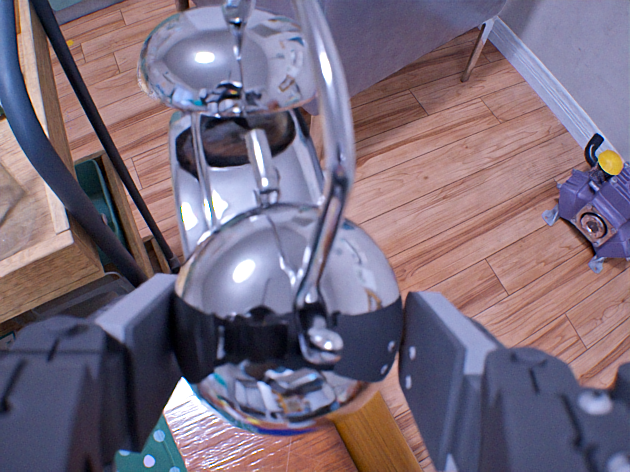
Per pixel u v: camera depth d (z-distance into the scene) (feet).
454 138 4.512
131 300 0.257
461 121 4.612
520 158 4.469
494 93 4.819
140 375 0.228
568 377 0.181
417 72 4.863
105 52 4.779
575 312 3.814
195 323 0.262
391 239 4.006
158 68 0.327
